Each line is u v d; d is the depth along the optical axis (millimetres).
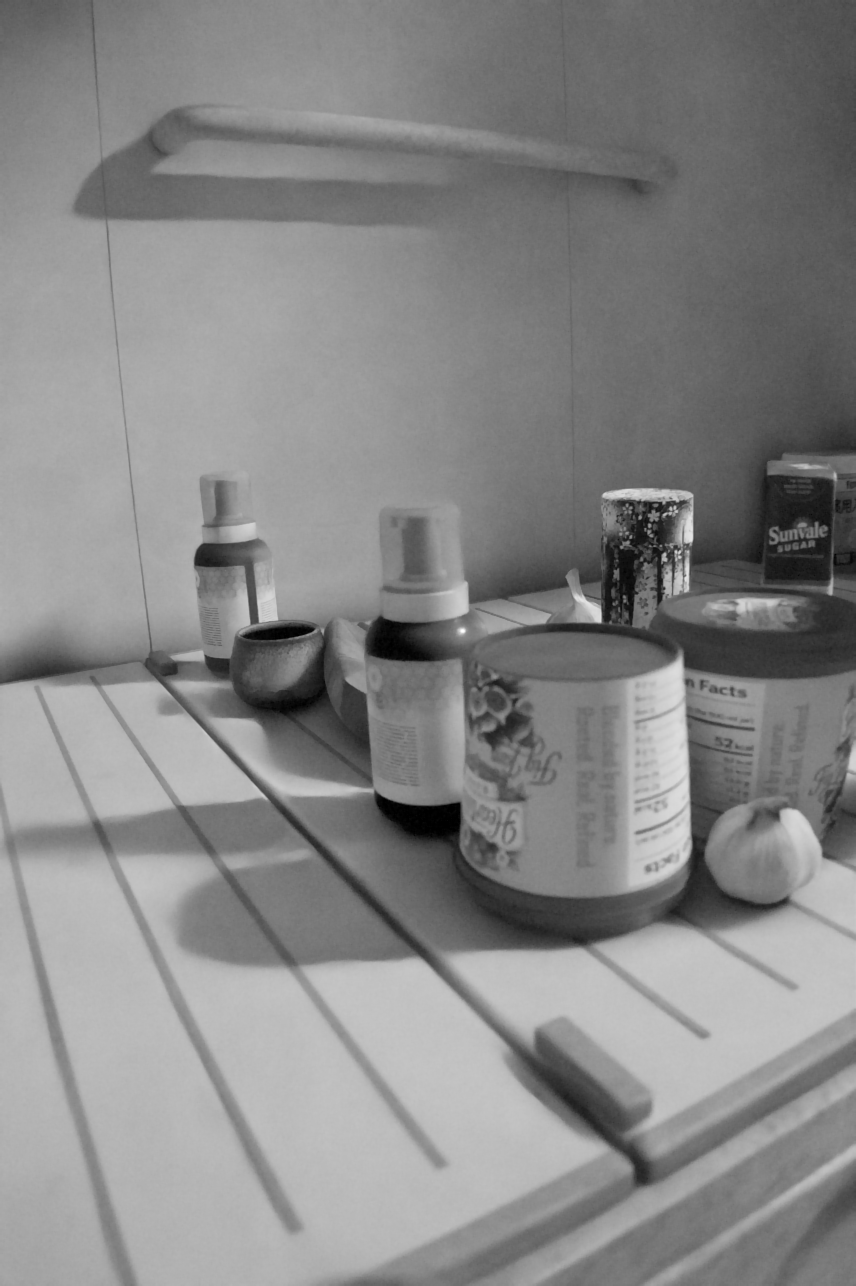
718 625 440
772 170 1117
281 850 472
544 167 896
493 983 356
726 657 417
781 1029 318
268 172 816
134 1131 283
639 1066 305
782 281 1163
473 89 896
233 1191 259
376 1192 258
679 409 1119
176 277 798
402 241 896
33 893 434
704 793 450
